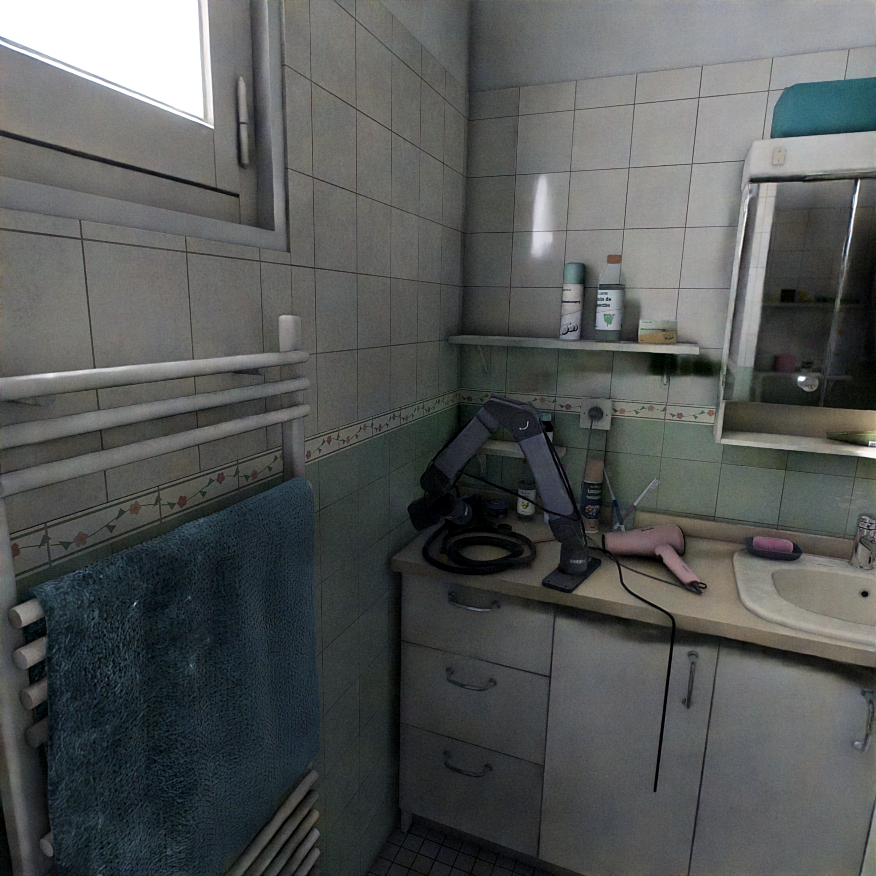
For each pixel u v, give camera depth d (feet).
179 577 2.282
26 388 1.731
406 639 5.012
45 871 2.015
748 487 5.172
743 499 5.205
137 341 2.393
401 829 5.505
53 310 2.062
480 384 5.918
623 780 4.504
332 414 3.810
